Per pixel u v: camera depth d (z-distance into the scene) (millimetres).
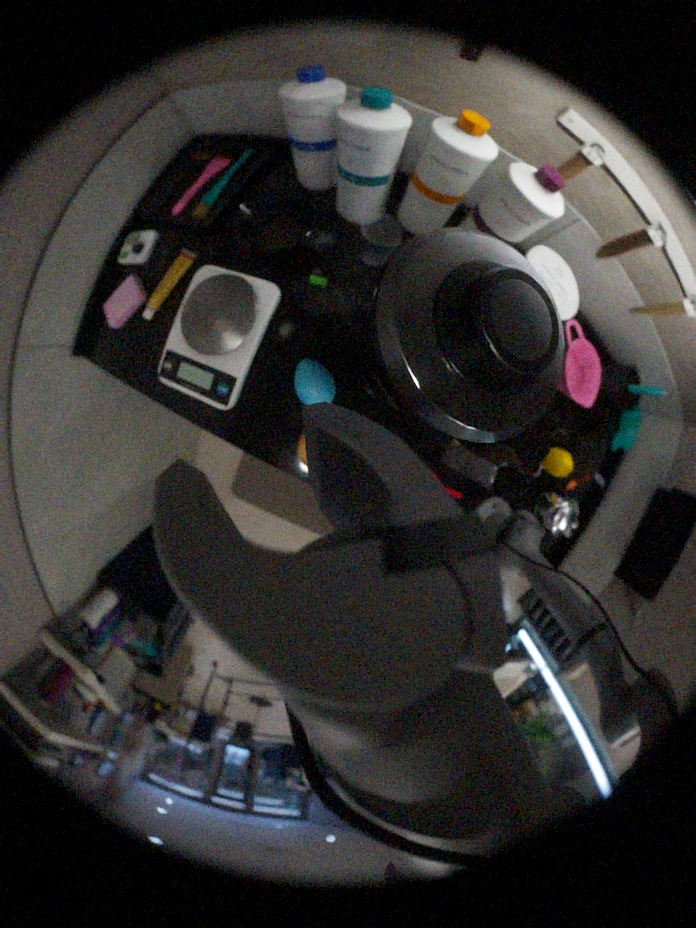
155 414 816
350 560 58
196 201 281
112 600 666
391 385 153
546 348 97
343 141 140
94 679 361
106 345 358
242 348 349
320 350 377
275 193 249
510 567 333
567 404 392
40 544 352
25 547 293
